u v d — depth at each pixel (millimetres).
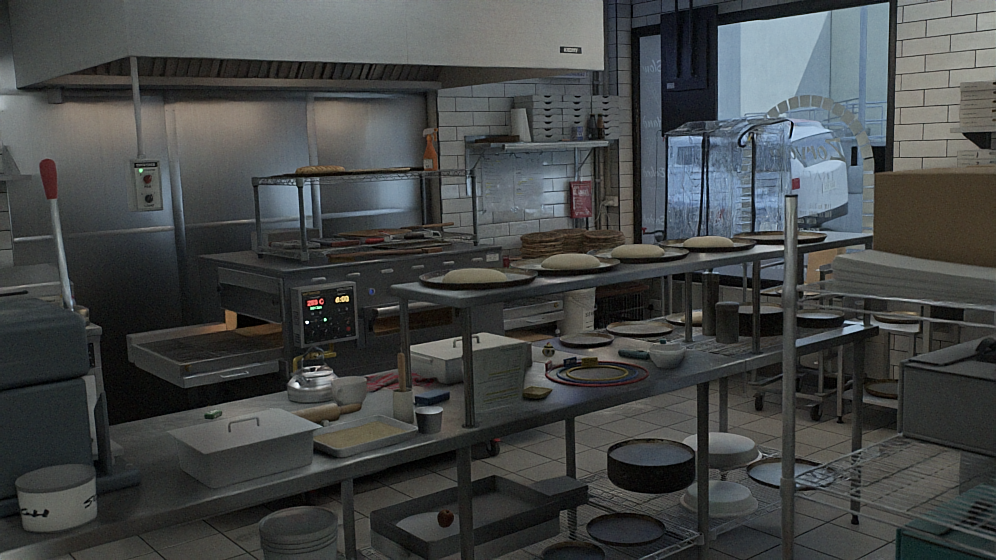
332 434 2786
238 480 2434
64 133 5390
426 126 6883
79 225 5485
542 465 5237
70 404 2317
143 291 5745
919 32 5875
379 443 2677
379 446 2681
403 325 3075
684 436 5664
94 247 5547
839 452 5284
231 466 2416
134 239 5683
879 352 6295
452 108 6864
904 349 6193
